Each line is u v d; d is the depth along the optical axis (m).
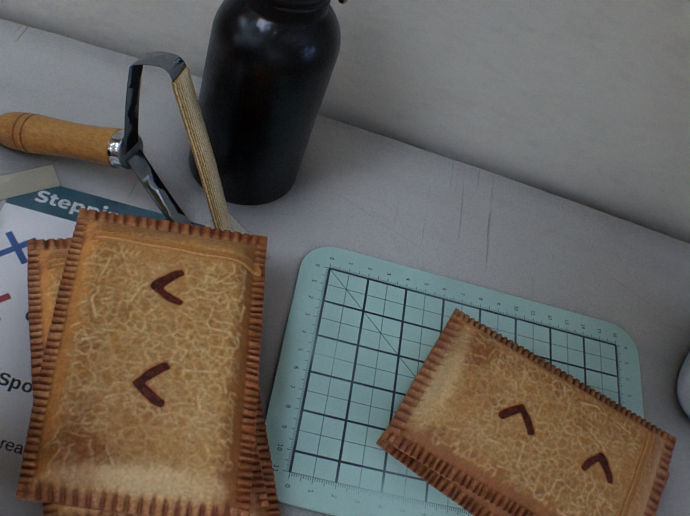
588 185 0.594
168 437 0.337
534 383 0.436
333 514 0.387
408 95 0.560
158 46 0.566
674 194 0.581
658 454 0.431
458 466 0.401
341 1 0.410
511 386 0.431
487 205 0.554
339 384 0.433
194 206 0.484
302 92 0.421
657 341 0.519
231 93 0.422
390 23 0.513
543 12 0.482
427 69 0.538
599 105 0.531
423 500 0.404
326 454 0.406
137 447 0.330
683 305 0.548
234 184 0.478
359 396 0.432
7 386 0.382
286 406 0.417
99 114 0.510
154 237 0.396
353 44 0.533
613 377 0.487
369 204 0.524
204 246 0.401
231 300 0.386
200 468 0.333
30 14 0.561
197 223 0.477
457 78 0.539
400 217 0.524
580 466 0.410
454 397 0.418
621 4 0.464
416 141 0.594
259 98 0.418
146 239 0.393
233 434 0.350
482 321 0.487
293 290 0.466
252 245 0.419
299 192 0.514
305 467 0.398
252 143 0.447
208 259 0.397
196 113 0.385
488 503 0.405
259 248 0.420
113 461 0.324
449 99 0.555
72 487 0.320
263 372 0.428
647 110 0.525
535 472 0.401
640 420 0.450
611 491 0.405
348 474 0.402
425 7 0.497
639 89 0.512
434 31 0.511
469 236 0.531
